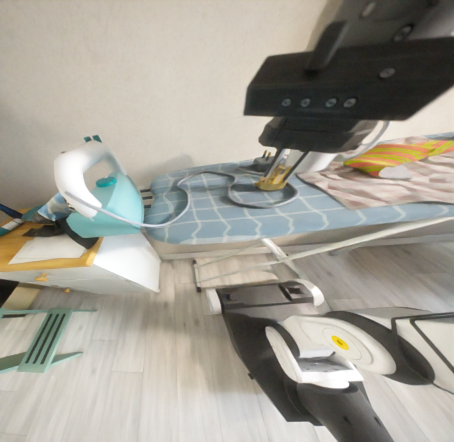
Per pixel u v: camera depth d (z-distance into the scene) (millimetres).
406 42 78
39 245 378
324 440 517
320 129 156
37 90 272
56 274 440
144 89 272
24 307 1037
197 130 336
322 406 391
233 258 1080
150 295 990
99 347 828
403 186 211
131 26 212
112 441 592
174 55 236
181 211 261
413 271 830
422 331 193
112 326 894
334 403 376
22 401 723
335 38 79
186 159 401
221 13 203
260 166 296
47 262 333
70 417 658
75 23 209
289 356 455
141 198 323
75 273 432
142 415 627
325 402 387
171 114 308
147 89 272
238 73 255
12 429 662
